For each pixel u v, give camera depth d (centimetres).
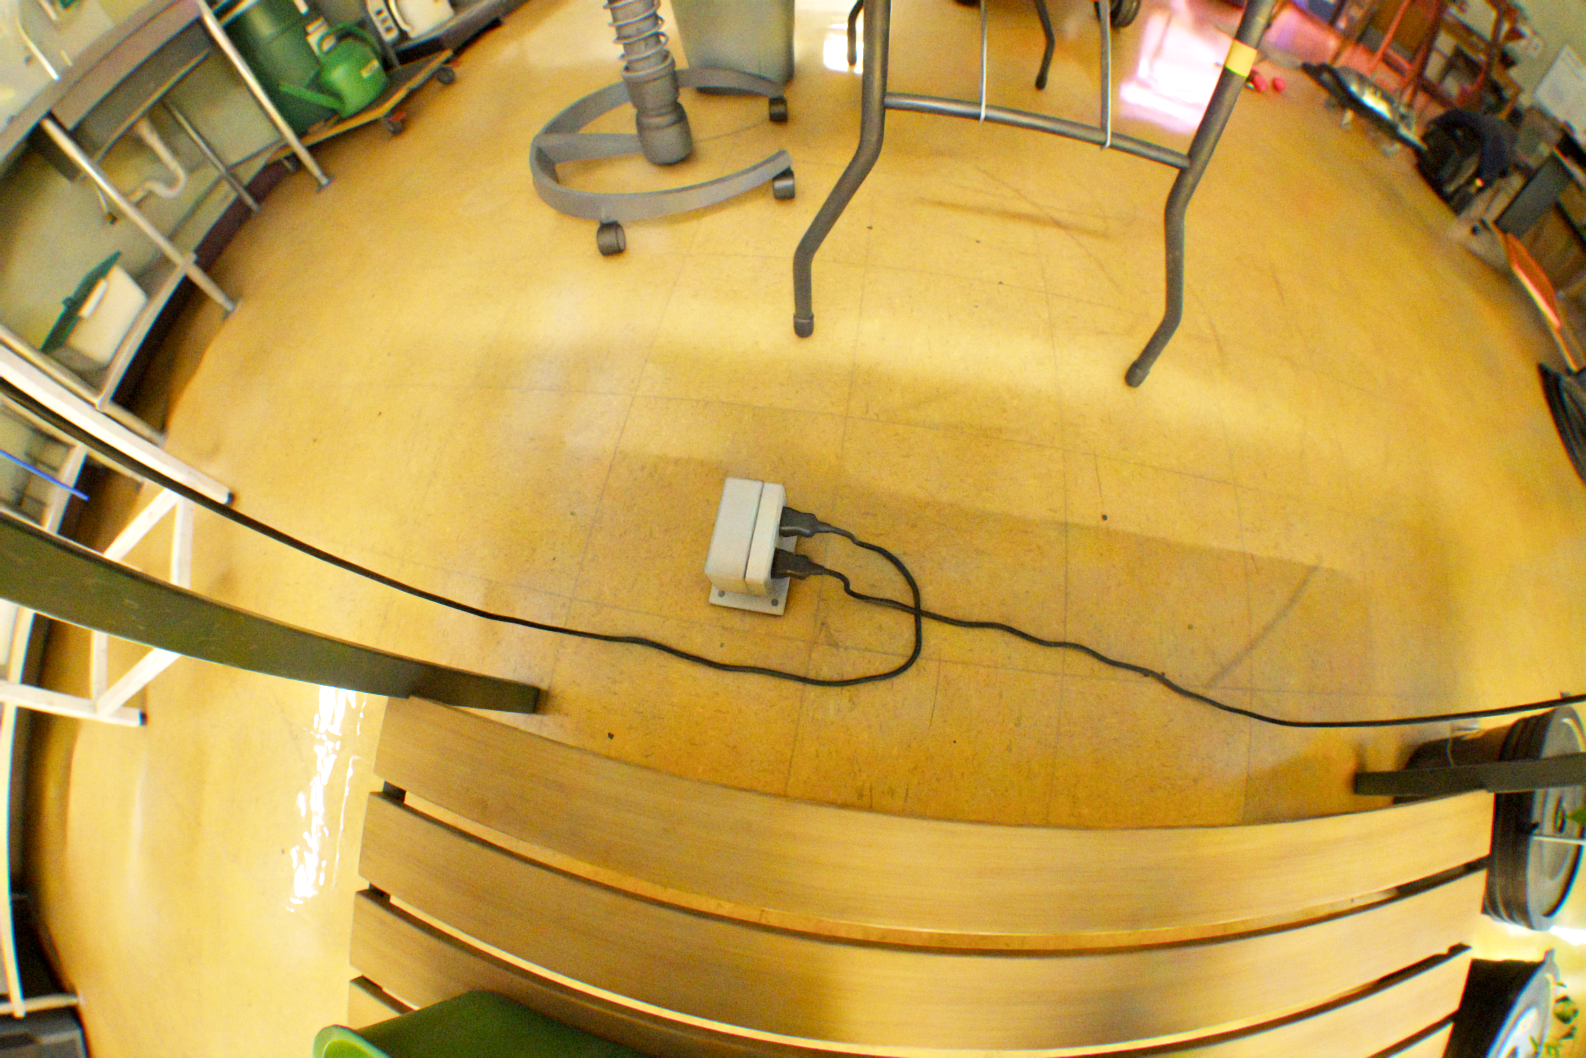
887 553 63.9
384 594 69.0
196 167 102.6
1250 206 86.3
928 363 74.2
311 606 69.6
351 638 67.0
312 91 112.3
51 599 11.0
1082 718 55.6
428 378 82.9
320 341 92.4
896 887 31.7
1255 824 29.1
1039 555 63.1
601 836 34.5
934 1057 42.7
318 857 55.2
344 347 90.0
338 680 31.3
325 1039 16.6
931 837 32.8
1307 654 53.4
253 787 59.2
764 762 57.7
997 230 83.7
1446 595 51.0
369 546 72.2
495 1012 26.8
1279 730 50.7
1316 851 26.8
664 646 62.7
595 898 32.8
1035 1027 26.3
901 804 54.7
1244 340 72.3
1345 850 26.0
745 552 55.0
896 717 58.2
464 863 34.0
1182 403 68.8
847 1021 28.3
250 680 65.9
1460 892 19.4
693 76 99.4
